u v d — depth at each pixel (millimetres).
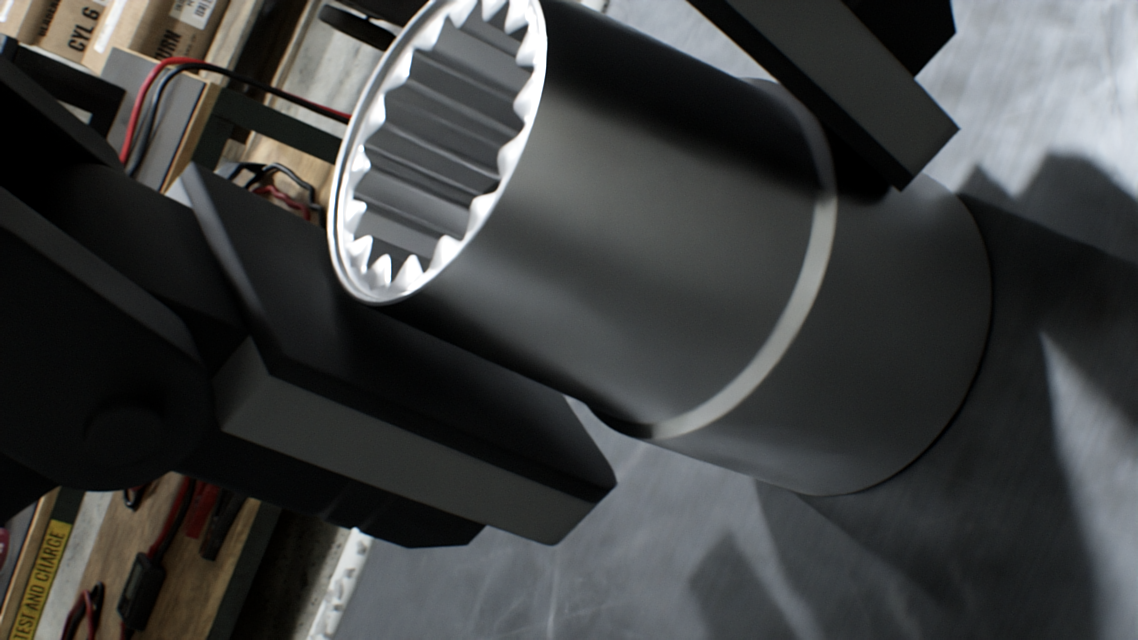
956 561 110
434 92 109
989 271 116
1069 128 114
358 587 175
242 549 2107
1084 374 106
